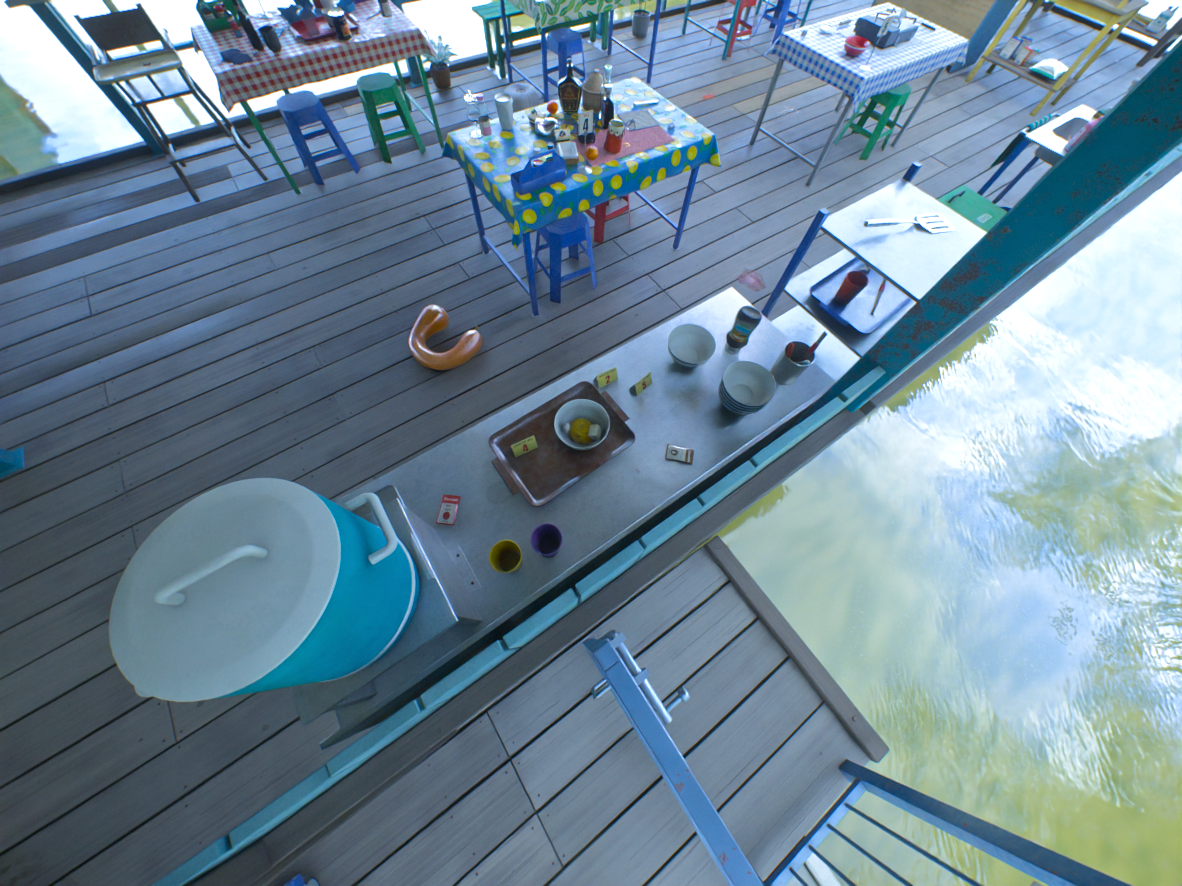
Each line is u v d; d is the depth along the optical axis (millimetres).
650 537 697
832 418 1017
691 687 1673
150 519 1881
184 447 2047
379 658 703
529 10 2991
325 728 1559
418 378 2289
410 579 712
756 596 1796
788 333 1740
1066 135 2386
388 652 723
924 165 3470
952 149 3604
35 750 1486
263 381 2237
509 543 993
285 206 2891
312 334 2396
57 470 1966
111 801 1433
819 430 999
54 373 2207
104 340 2317
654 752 558
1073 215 553
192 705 1573
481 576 1026
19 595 1714
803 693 1678
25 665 1608
